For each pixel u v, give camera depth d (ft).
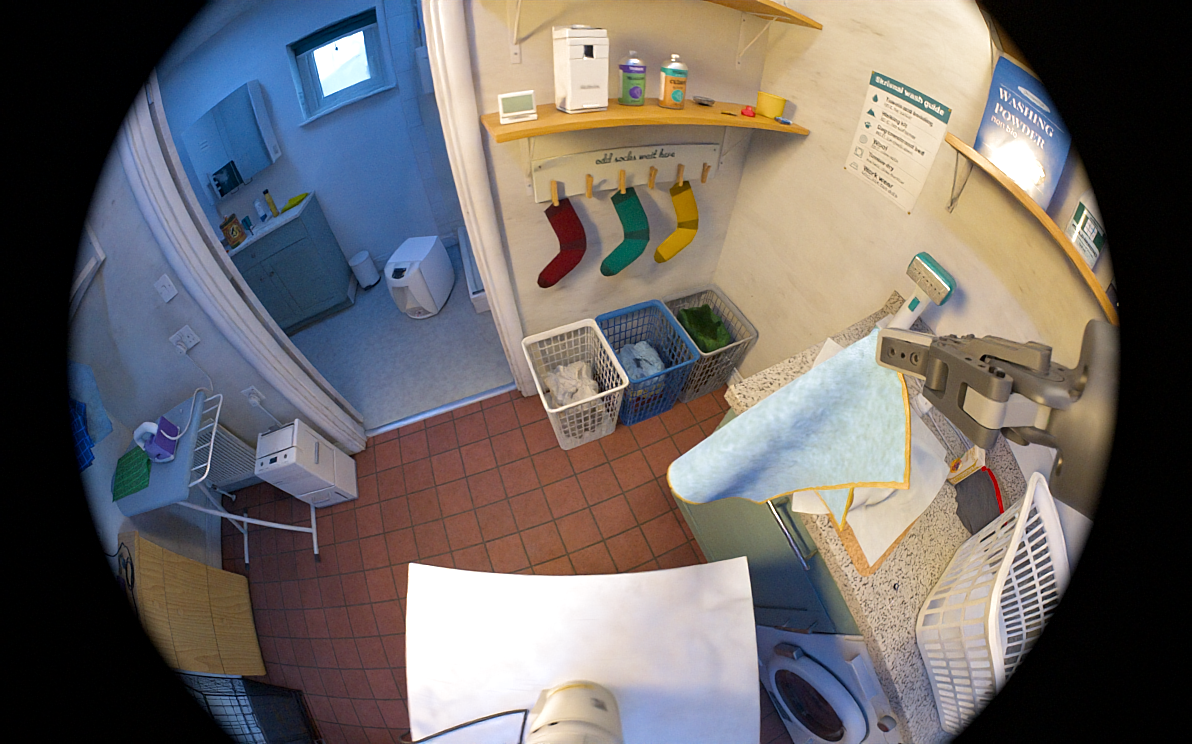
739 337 4.751
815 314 3.240
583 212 3.222
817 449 0.788
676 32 1.953
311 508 3.786
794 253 3.244
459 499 4.216
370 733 1.752
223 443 2.748
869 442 0.567
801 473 0.900
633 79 1.932
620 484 4.394
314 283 5.640
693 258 4.377
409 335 6.072
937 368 0.307
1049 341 0.744
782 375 1.916
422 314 6.275
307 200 4.768
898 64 1.124
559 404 4.355
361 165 5.365
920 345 0.379
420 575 1.172
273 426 3.013
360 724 1.811
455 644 0.992
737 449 0.910
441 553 3.726
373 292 6.947
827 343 2.071
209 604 1.537
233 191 3.846
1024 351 0.174
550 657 0.990
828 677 1.302
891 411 0.489
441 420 4.969
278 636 2.334
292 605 2.776
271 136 3.582
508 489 4.338
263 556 3.133
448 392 5.287
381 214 6.455
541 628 1.071
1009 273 1.024
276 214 4.476
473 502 4.201
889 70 1.236
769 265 3.692
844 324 2.881
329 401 3.923
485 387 5.352
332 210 5.725
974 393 0.207
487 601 1.131
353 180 5.511
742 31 1.995
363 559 3.517
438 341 5.964
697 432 4.846
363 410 5.028
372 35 3.535
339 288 6.105
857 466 0.616
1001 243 1.025
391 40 3.618
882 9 0.864
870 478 0.542
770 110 2.275
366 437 4.700
